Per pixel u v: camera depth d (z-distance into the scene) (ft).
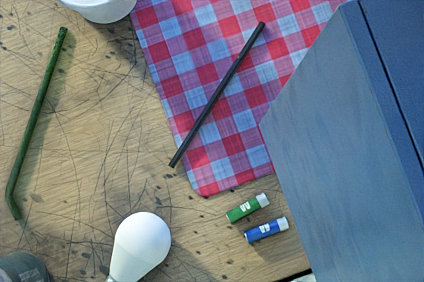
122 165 2.623
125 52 2.651
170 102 2.633
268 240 2.609
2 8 2.659
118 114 2.635
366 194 0.807
